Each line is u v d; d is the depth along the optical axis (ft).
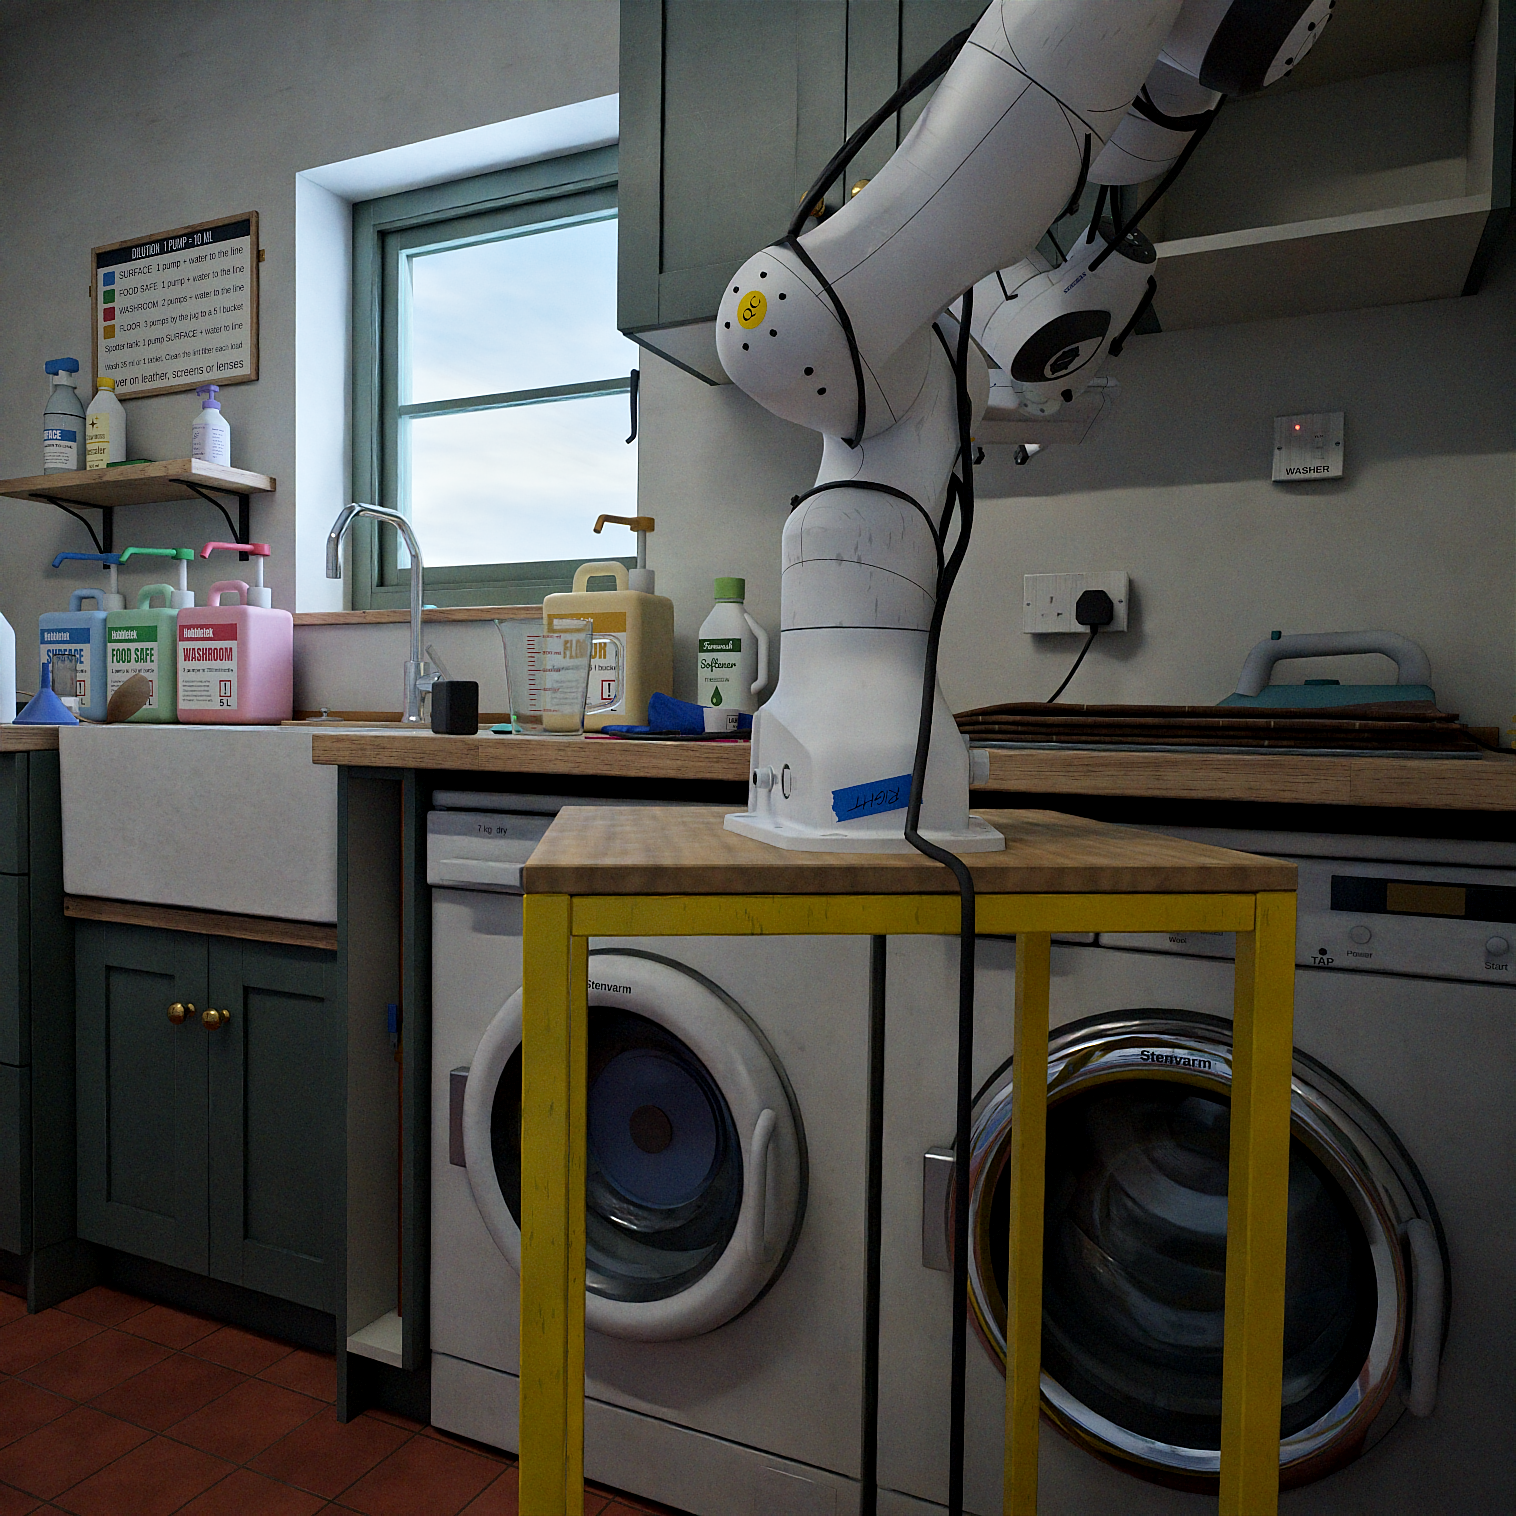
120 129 8.379
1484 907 3.335
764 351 2.411
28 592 8.946
